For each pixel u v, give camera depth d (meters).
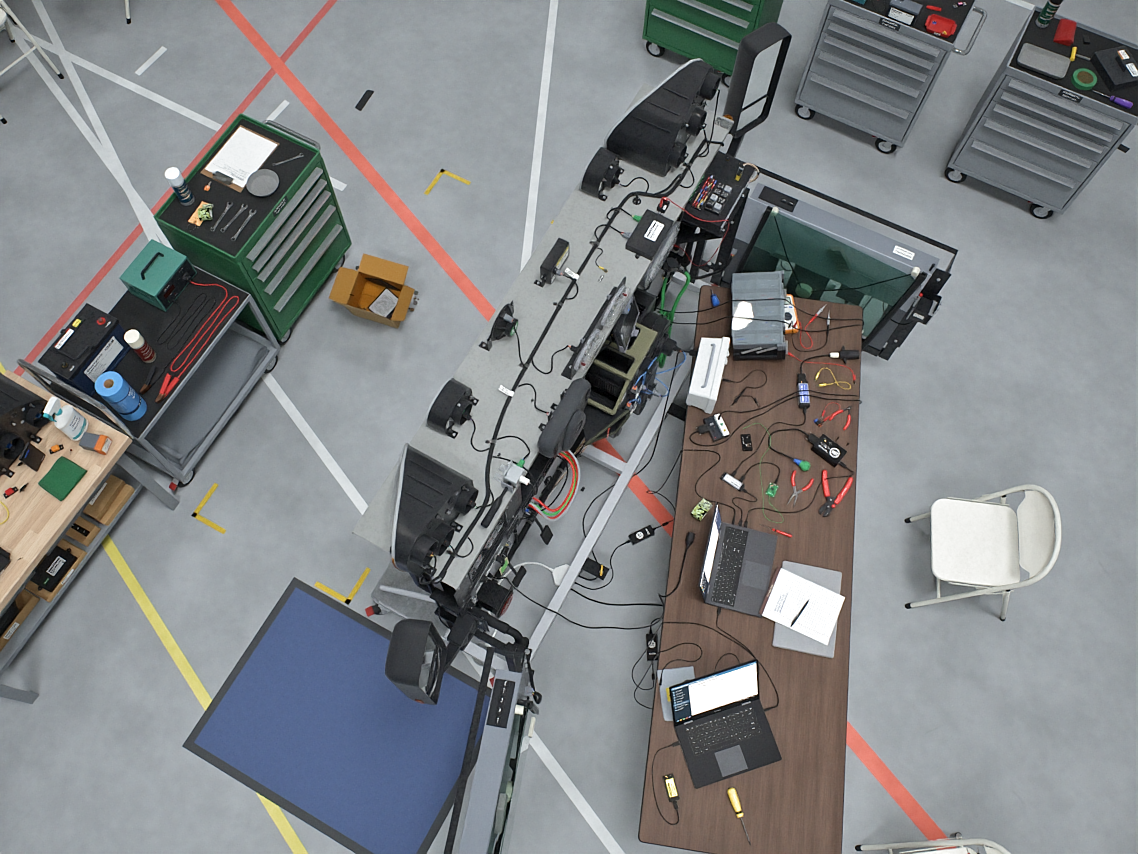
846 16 5.049
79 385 4.245
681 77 3.769
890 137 5.614
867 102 5.439
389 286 5.300
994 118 5.152
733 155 4.513
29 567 3.926
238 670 4.607
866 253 4.429
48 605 4.520
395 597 4.482
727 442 4.289
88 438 4.081
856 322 4.526
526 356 3.636
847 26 5.124
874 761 4.486
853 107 5.563
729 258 4.872
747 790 3.738
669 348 4.361
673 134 3.797
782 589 4.013
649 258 3.794
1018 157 5.287
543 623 4.536
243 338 4.978
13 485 4.050
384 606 4.570
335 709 4.543
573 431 3.439
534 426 3.528
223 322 4.512
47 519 3.995
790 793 3.735
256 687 4.577
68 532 4.652
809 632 3.946
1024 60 4.877
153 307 4.538
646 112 3.804
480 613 3.762
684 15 5.610
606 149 3.898
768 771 3.765
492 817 3.465
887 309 4.703
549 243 3.827
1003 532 4.453
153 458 4.815
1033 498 4.277
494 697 3.617
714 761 3.764
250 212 4.488
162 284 4.414
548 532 4.598
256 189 4.529
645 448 4.877
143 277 4.411
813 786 3.746
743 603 4.002
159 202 5.618
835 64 5.328
